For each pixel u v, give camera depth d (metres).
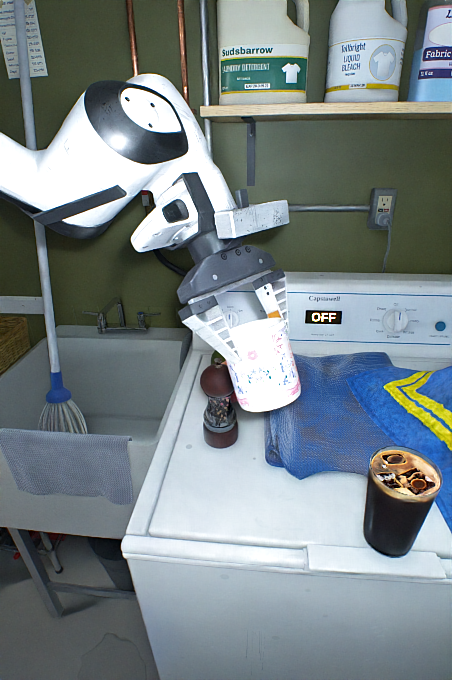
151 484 0.598
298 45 0.721
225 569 0.509
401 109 0.691
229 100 0.771
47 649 1.153
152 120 0.347
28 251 1.173
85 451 0.782
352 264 1.088
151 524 0.530
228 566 0.498
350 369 0.777
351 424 0.682
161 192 0.416
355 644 0.575
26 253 1.176
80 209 0.388
